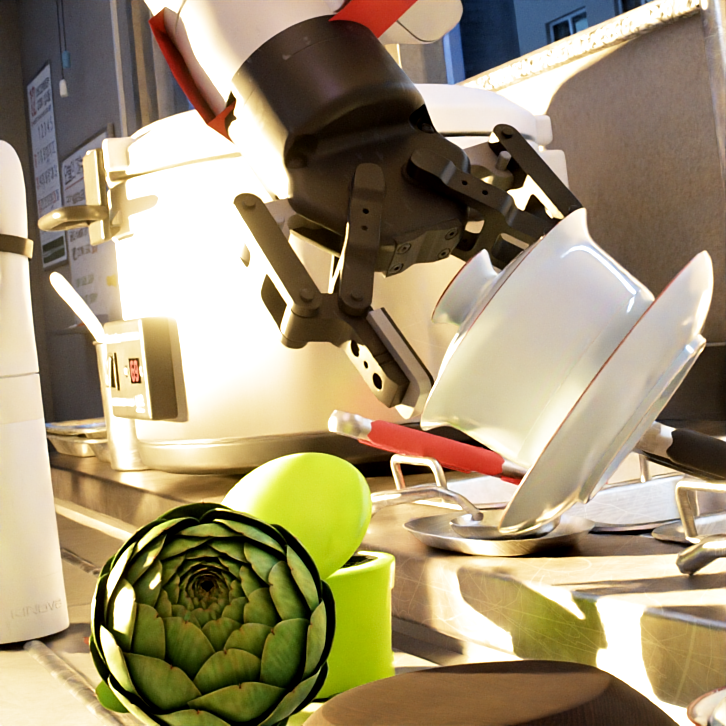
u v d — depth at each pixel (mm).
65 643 985
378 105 641
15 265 1018
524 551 822
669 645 640
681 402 1561
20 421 1014
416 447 1092
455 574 829
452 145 664
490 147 678
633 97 1663
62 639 1000
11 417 1008
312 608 683
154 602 657
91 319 1706
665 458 764
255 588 668
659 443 739
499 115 1442
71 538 1559
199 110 672
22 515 1002
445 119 1393
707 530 857
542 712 502
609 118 1710
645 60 1637
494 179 670
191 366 1379
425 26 702
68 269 4415
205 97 678
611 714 507
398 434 1090
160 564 667
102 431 1769
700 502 1062
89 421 2147
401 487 1144
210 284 1368
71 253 4296
